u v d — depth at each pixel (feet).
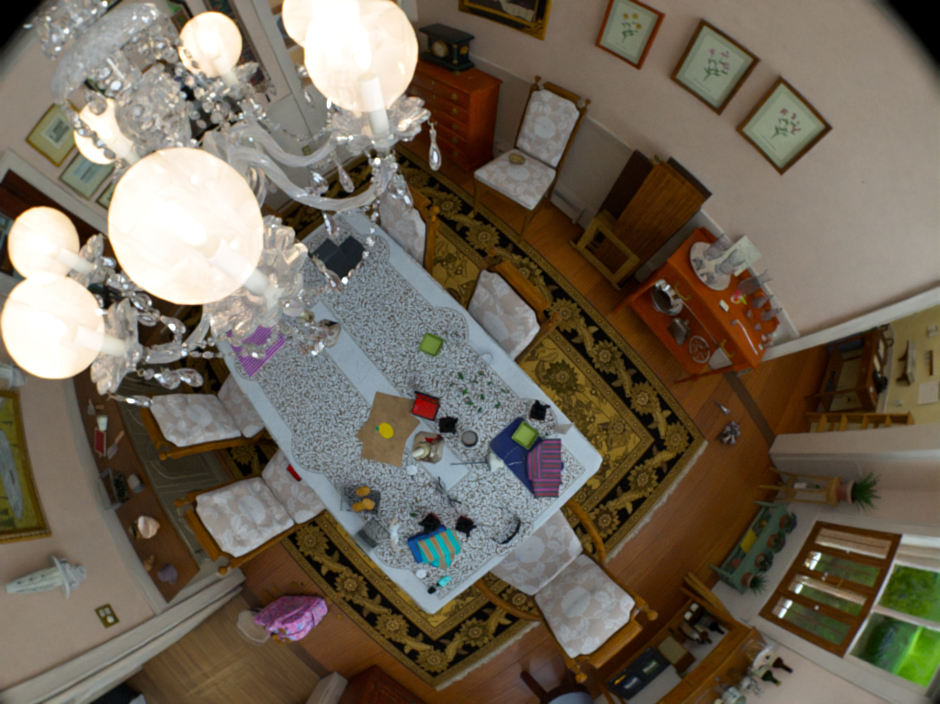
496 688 5.706
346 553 6.220
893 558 1.904
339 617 5.938
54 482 2.672
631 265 6.211
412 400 4.232
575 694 4.407
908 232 1.209
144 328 7.000
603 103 4.270
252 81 3.954
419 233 4.191
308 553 6.189
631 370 6.920
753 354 4.342
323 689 5.001
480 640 5.928
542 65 4.361
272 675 5.554
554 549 4.811
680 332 6.289
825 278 3.027
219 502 3.671
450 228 7.409
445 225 7.423
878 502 3.050
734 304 4.478
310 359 4.357
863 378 4.674
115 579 2.900
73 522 2.701
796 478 5.643
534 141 5.586
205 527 3.272
